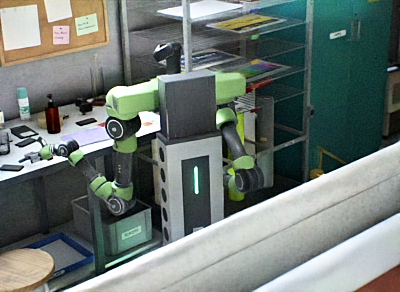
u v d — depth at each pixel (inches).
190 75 110.13
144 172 182.44
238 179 115.38
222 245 70.18
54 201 166.65
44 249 156.23
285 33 187.38
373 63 203.65
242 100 187.41
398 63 229.85
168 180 112.77
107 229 151.19
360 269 69.36
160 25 172.93
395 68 224.75
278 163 203.25
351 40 191.68
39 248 156.75
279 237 75.58
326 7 183.54
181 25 177.24
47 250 155.79
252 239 72.76
